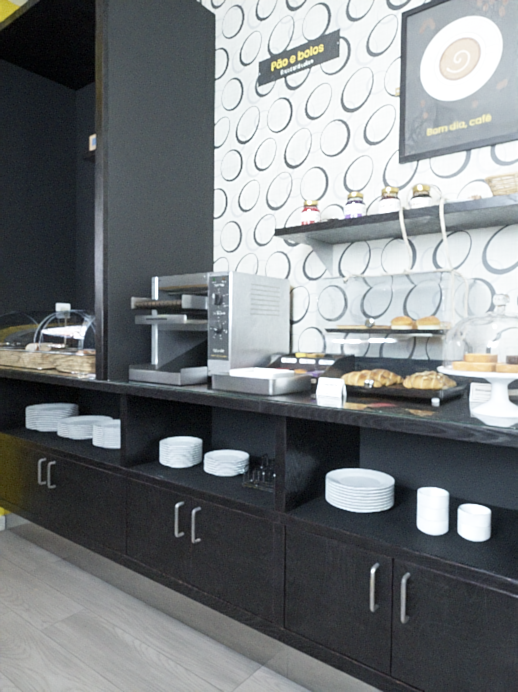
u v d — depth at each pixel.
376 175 1.842
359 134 1.881
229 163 2.282
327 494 1.584
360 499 1.514
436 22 1.687
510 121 1.552
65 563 2.331
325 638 1.422
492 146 1.596
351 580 1.368
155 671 1.601
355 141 1.892
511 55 1.547
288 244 2.089
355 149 1.892
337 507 1.552
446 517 1.343
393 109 1.797
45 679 1.559
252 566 1.583
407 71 1.751
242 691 1.516
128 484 1.966
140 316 1.877
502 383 1.178
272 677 1.579
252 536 1.581
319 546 1.429
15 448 2.529
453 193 1.673
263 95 2.156
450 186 1.679
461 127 1.642
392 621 1.297
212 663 1.642
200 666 1.627
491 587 1.150
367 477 1.622
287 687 1.535
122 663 1.637
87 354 2.043
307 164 2.025
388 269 1.819
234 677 1.577
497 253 1.593
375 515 1.487
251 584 1.587
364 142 1.869
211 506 1.690
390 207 1.610
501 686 1.137
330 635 1.412
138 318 1.884
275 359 1.899
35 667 1.613
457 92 1.648
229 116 2.278
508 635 1.126
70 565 2.312
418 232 1.697
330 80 1.953
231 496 1.644
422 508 1.354
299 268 2.057
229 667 1.623
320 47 1.975
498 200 1.340
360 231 1.691
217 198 2.332
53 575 2.216
